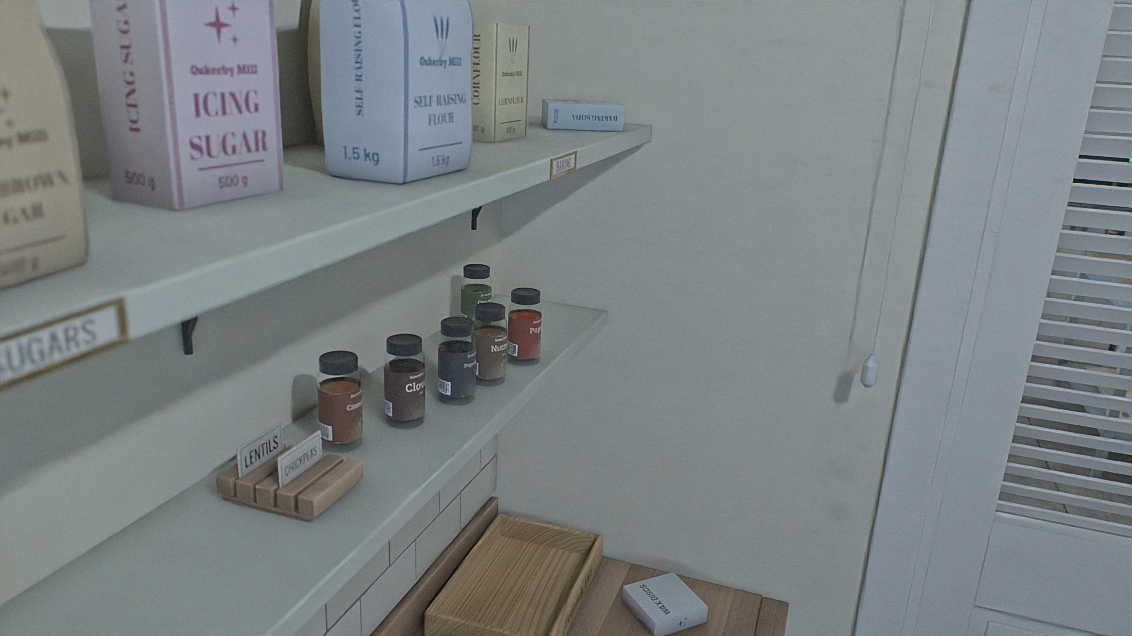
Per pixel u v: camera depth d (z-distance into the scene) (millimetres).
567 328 1278
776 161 1241
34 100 371
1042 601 1448
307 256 502
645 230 1337
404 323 1151
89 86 634
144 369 725
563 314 1342
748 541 1428
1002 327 1347
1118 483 1357
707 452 1408
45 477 648
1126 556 1381
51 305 357
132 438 724
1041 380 4957
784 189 1248
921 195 1187
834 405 1313
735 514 1422
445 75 697
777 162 1241
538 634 1292
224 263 437
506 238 1423
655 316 1372
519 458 1537
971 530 1454
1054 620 1450
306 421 936
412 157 674
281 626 622
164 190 543
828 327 1283
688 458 1423
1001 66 1096
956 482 1440
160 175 541
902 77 1154
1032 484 3733
